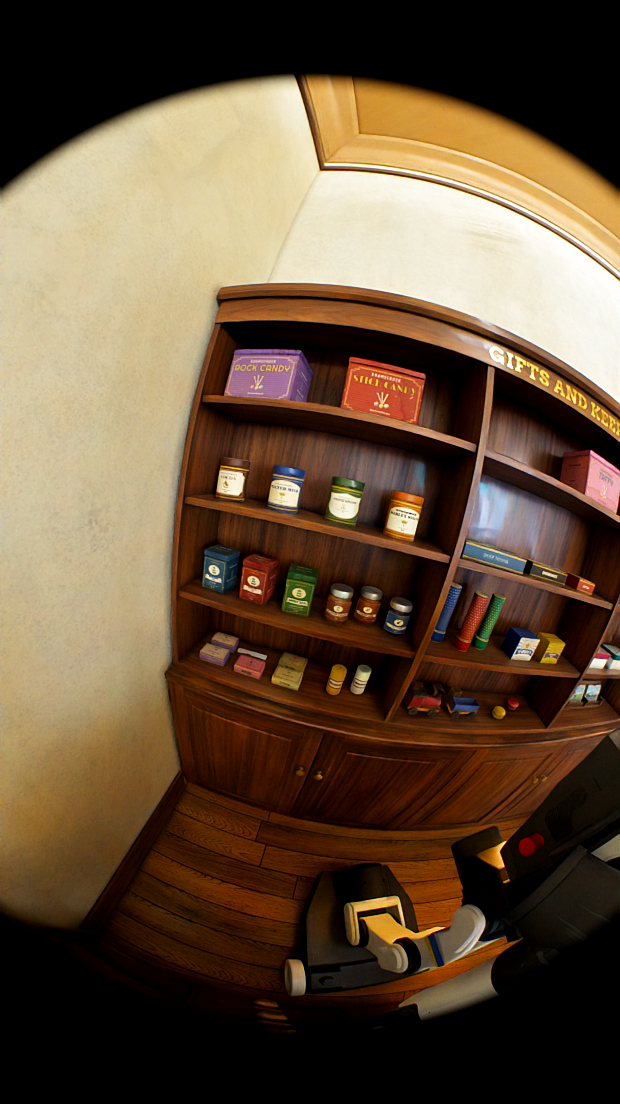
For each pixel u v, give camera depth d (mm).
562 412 559
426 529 828
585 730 616
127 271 240
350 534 640
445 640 776
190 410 641
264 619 729
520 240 407
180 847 663
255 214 404
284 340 724
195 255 354
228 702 745
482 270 546
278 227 546
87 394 318
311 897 492
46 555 326
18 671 260
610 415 398
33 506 281
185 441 638
